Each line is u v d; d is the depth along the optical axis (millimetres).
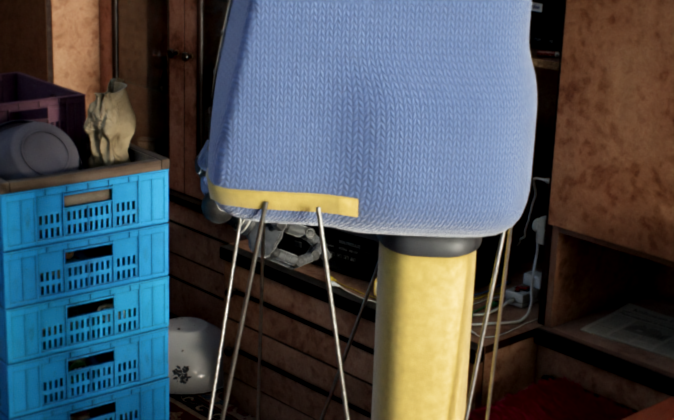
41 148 2819
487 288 3181
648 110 2628
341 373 1729
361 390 3124
